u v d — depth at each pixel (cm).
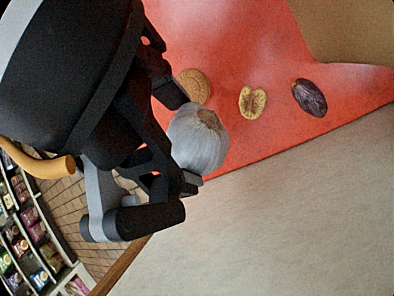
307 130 21.4
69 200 163.0
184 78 23.2
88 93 5.5
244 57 21.4
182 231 19.2
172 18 22.6
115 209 7.2
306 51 18.8
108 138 7.6
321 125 20.6
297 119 21.5
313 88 18.1
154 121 10.3
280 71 20.5
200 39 22.4
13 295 110.7
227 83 23.0
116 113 8.4
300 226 11.7
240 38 20.9
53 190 173.4
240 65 21.9
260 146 24.0
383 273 5.0
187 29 22.5
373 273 5.5
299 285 7.9
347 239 8.3
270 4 18.4
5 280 121.8
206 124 15.6
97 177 7.4
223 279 11.1
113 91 6.0
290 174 18.2
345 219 9.6
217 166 16.1
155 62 12.0
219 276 11.5
